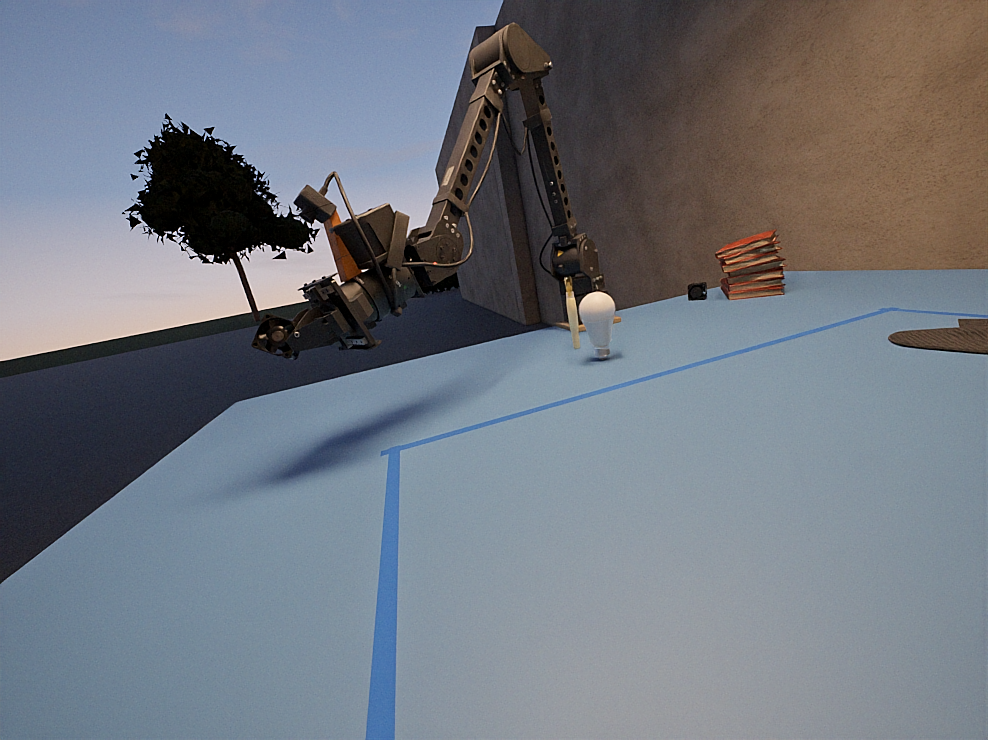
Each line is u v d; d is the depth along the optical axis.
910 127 1.106
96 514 0.440
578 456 0.369
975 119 0.984
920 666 0.162
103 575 0.327
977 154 0.995
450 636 0.214
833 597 0.196
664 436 0.375
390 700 0.187
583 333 0.849
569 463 0.360
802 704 0.157
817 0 1.247
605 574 0.235
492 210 5.028
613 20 2.205
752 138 1.572
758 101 1.511
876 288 0.756
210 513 0.394
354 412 0.619
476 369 0.729
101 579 0.322
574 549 0.258
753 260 0.850
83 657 0.247
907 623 0.178
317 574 0.281
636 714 0.164
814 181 1.385
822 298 0.759
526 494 0.326
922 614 0.181
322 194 0.434
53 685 0.231
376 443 0.486
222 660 0.226
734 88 1.595
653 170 2.184
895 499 0.249
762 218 1.614
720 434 0.360
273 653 0.225
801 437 0.332
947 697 0.151
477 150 0.590
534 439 0.418
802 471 0.290
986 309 0.539
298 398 0.767
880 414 0.343
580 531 0.273
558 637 0.202
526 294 4.689
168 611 0.273
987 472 0.256
